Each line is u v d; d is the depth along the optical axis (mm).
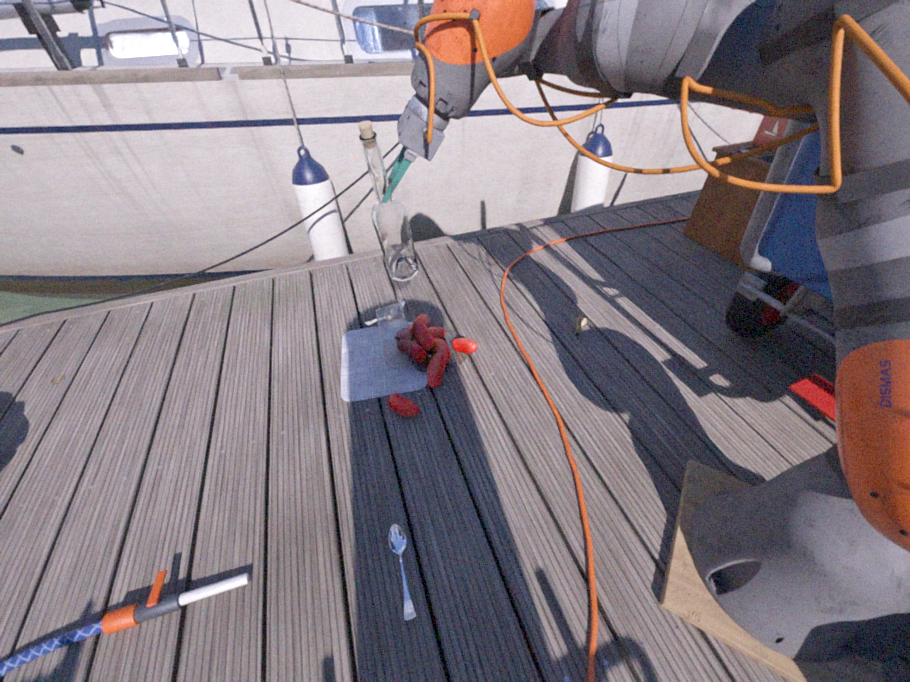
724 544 546
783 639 489
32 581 603
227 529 662
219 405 866
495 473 728
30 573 611
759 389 860
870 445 318
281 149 1404
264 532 660
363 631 550
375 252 1358
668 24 356
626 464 734
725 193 1214
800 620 467
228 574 609
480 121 1478
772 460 730
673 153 1879
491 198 1763
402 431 803
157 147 1339
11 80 1151
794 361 920
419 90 519
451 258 1315
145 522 672
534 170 1702
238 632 551
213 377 930
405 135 550
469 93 516
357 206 1649
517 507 679
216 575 608
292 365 954
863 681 476
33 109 1211
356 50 1503
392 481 721
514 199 1801
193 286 1229
